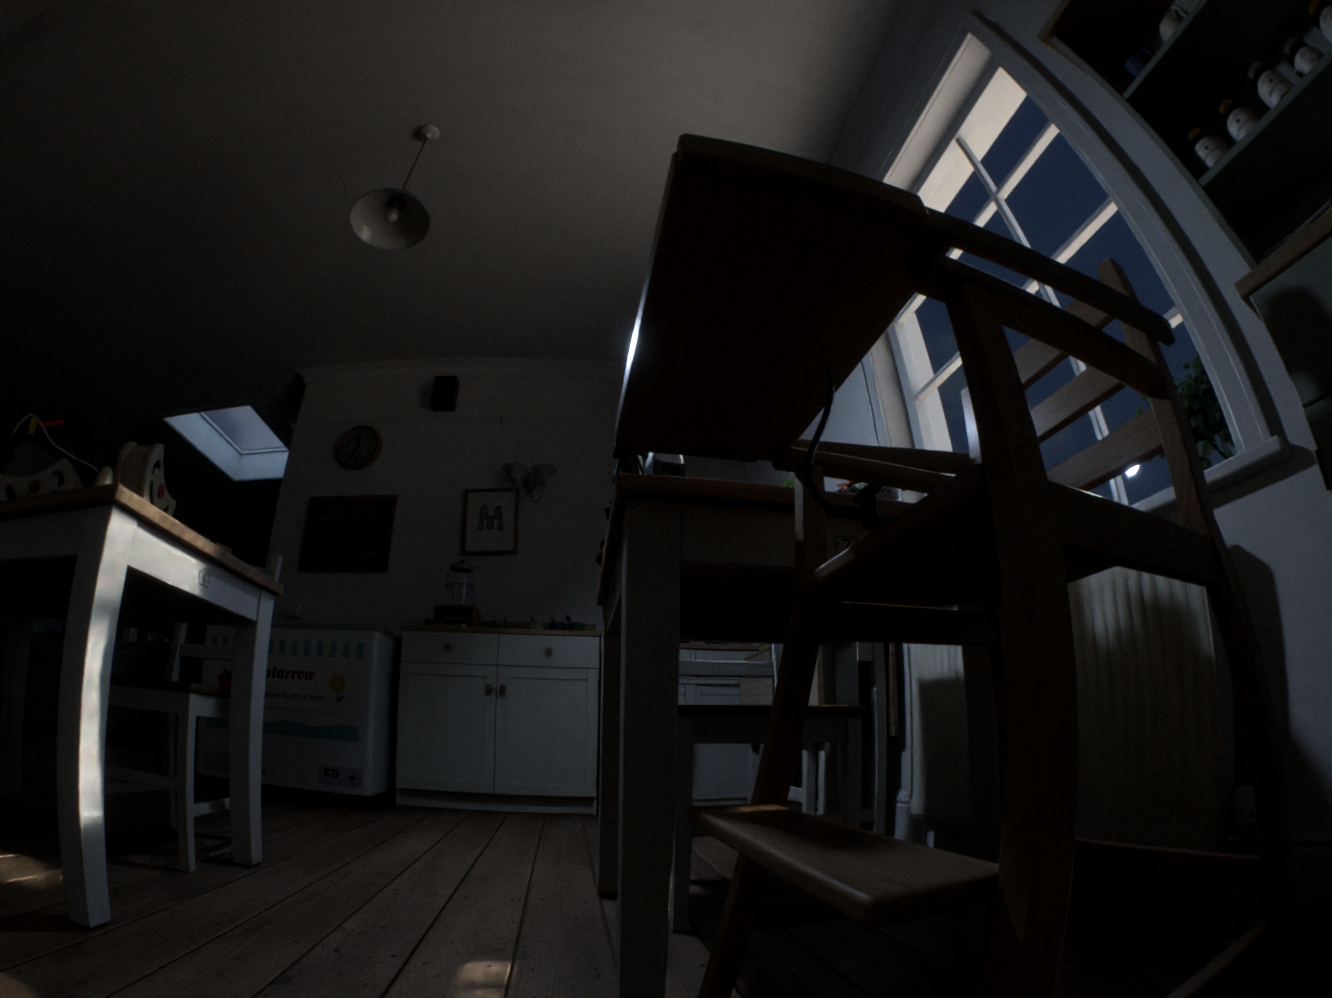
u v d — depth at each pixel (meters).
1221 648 0.540
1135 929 0.609
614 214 2.206
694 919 1.075
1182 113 0.313
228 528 3.201
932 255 0.311
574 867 1.540
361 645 2.437
